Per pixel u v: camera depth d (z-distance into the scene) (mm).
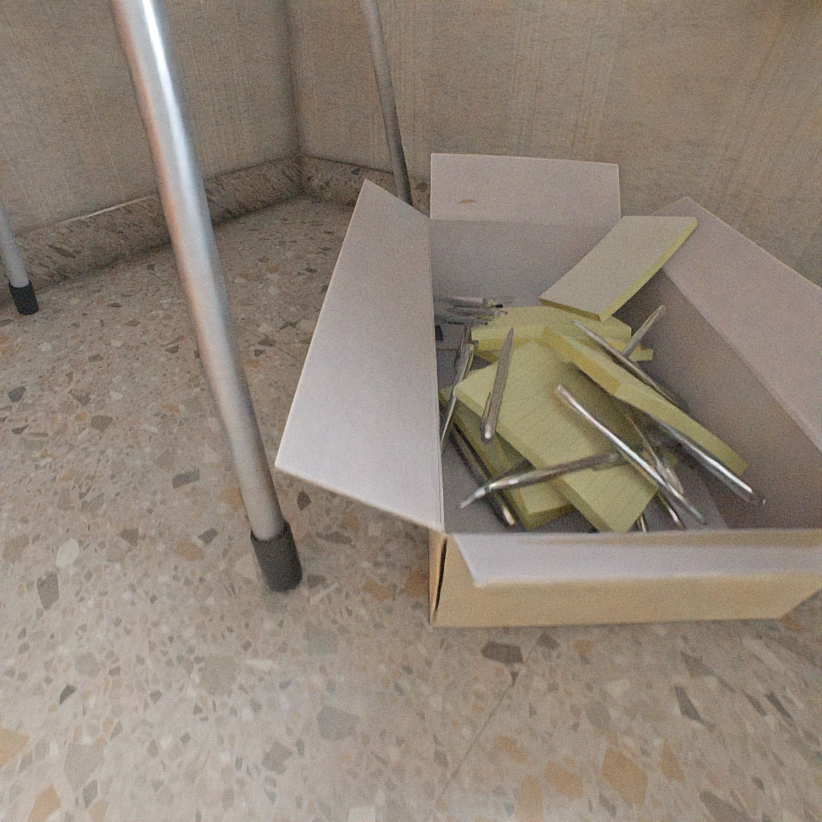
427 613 288
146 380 465
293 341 518
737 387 325
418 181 735
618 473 307
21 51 517
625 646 268
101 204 653
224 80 711
